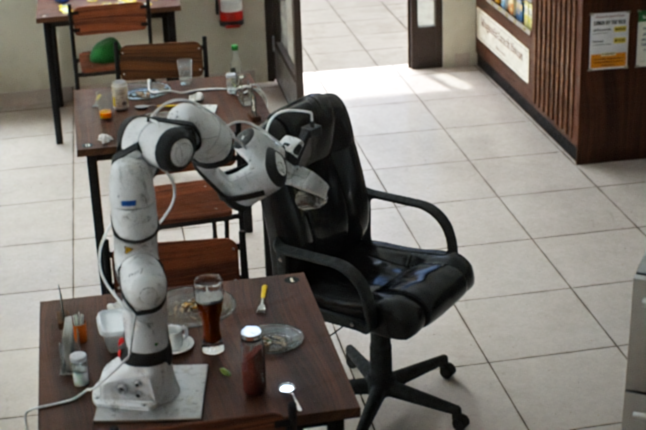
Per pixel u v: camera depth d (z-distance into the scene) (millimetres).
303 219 4315
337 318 4255
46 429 3167
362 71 8392
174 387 3273
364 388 4586
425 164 6816
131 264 3109
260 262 5782
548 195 6366
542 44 7069
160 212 5179
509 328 5125
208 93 5616
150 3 7159
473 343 5026
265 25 8114
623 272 5543
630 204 6223
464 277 4393
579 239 5874
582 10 6405
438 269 4372
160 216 5141
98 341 3580
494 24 7907
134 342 3192
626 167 6673
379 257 4571
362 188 4596
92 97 5634
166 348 3224
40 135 7486
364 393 4593
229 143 3203
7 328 5282
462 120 7438
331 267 4149
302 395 3278
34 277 5723
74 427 3172
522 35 7401
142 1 7237
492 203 6300
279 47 7965
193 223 5145
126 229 3069
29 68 7958
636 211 6143
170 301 3792
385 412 4590
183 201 5276
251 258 5824
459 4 8262
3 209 6468
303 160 4364
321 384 3325
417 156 6929
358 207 4587
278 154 3396
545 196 6355
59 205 6487
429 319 4214
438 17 8281
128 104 5453
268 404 3244
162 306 3117
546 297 5358
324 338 3551
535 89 7266
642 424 3792
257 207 6365
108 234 6131
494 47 7959
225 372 3382
